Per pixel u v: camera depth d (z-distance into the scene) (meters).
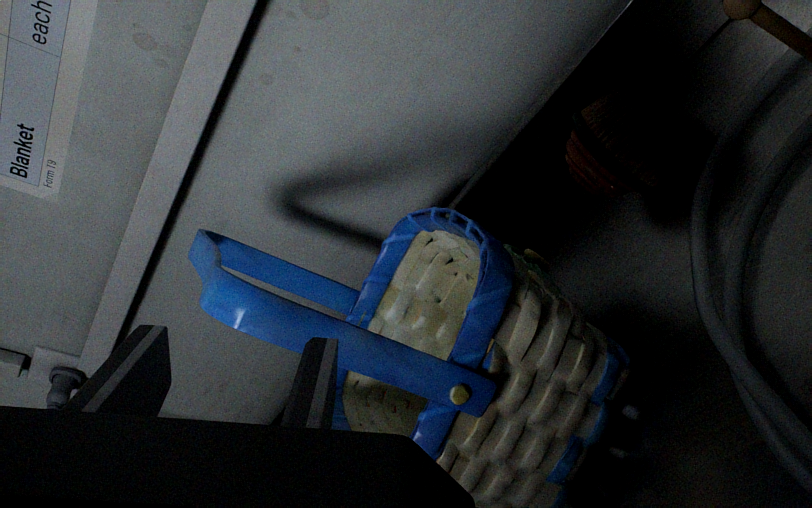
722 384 0.323
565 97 0.438
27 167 0.508
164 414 0.794
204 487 0.112
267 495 0.111
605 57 0.416
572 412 0.352
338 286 0.482
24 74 0.448
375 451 0.123
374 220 0.552
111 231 0.562
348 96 0.461
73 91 0.457
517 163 0.480
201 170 0.511
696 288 0.337
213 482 0.113
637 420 0.363
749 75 0.371
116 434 0.122
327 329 0.282
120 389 0.158
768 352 0.307
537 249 0.504
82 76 0.449
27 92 0.458
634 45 0.410
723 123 0.377
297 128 0.482
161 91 0.459
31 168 0.509
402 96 0.461
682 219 0.381
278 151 0.498
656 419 0.352
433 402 0.313
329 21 0.420
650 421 0.355
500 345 0.324
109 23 0.421
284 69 0.446
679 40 0.408
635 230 0.413
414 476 0.120
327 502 0.111
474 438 0.329
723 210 0.357
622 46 0.411
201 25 0.404
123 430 0.123
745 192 0.347
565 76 0.428
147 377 0.177
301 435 0.125
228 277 0.274
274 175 0.515
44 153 0.498
